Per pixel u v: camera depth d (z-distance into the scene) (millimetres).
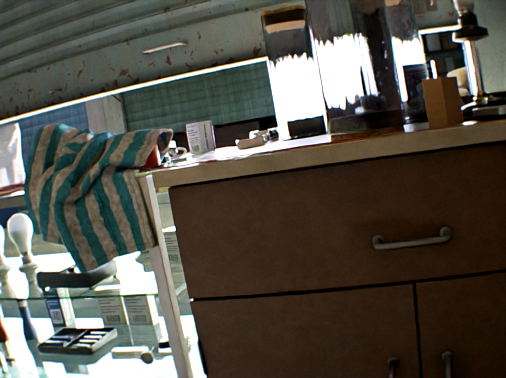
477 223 709
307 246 781
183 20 1841
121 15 1902
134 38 1894
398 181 731
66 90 2003
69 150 902
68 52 1987
